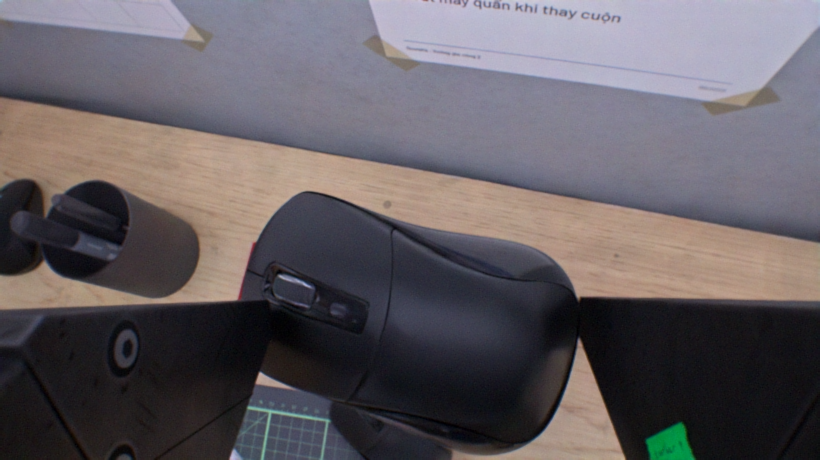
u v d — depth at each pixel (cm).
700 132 31.7
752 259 39.8
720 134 31.3
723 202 40.5
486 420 12.3
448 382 12.2
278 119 47.4
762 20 21.8
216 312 10.9
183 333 9.4
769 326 6.4
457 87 34.1
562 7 24.4
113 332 7.2
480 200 44.7
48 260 38.7
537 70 29.9
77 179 52.2
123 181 51.2
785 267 39.2
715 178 37.0
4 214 47.9
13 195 49.5
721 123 30.2
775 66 24.3
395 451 36.2
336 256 13.8
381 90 37.1
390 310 12.6
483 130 39.2
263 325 14.2
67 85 52.5
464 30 28.0
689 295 39.9
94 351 6.8
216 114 50.1
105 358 7.0
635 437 10.6
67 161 53.1
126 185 51.0
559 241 42.7
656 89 28.6
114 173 51.7
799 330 5.8
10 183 51.6
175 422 9.0
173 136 51.7
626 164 38.5
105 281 39.1
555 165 41.9
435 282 12.5
